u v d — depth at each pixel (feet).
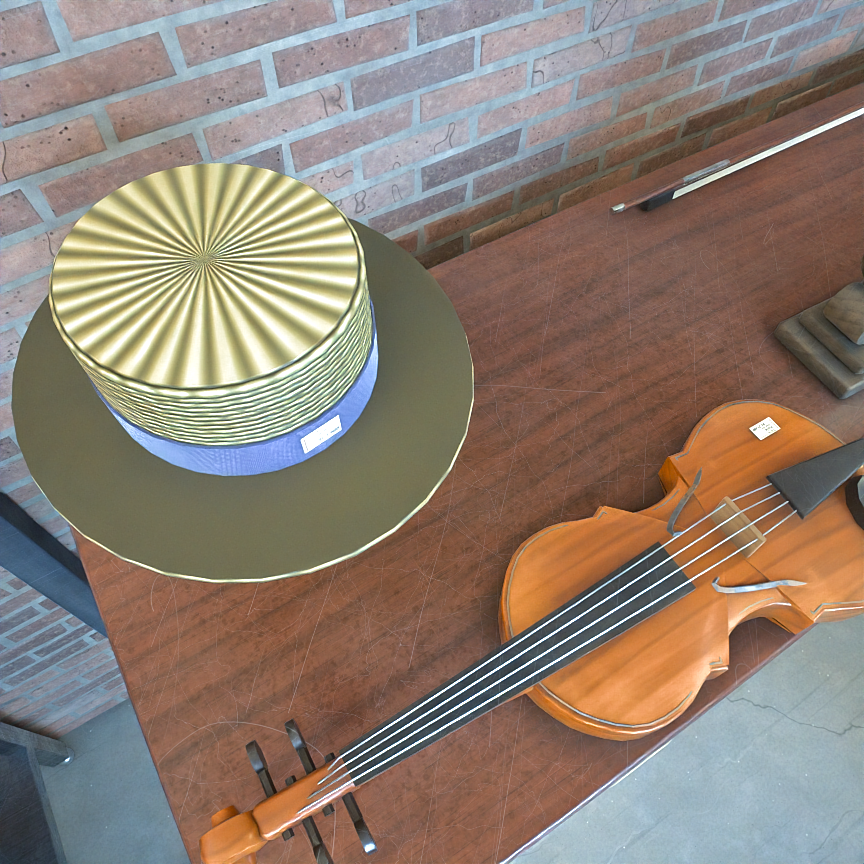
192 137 1.977
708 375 2.190
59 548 2.903
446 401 1.360
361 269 1.202
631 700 1.488
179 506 1.232
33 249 1.950
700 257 2.498
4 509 2.487
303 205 1.292
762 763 4.367
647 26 2.626
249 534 1.201
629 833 4.156
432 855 1.459
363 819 1.359
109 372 1.076
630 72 2.776
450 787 1.534
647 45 2.704
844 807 4.213
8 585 3.026
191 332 1.114
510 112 2.588
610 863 4.067
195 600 1.782
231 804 1.515
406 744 1.378
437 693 1.422
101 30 1.641
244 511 1.226
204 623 1.748
